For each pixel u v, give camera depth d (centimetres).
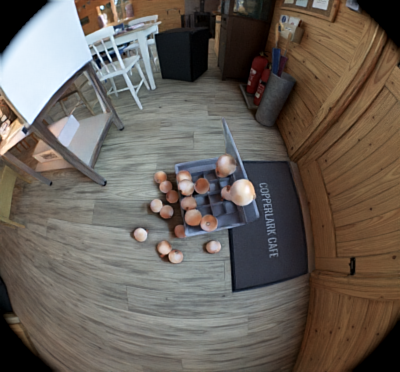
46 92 26.7
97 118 84.9
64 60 27.8
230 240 76.1
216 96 125.9
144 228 78.6
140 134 106.0
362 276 27.0
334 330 24.7
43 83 22.8
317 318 43.1
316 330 37.6
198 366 40.2
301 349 37.0
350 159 46.2
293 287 63.3
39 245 65.0
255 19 64.5
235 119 112.6
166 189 81.3
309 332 42.1
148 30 78.3
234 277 67.8
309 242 73.7
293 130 90.8
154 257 72.3
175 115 114.0
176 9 187.3
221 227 65.3
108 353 36.5
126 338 47.4
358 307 19.7
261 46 93.8
